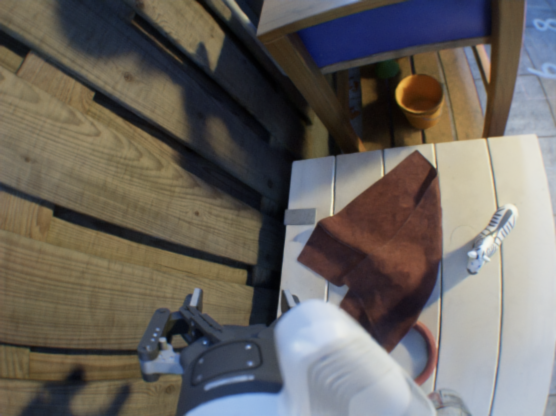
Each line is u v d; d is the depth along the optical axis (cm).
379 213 54.6
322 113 62.1
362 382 8.5
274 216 80.9
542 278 35.9
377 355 9.1
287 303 24.0
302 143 95.9
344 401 8.6
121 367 39.8
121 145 40.5
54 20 29.6
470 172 47.8
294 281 59.5
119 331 37.7
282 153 87.1
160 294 45.0
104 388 33.7
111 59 38.5
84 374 34.2
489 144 47.0
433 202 49.1
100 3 37.1
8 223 27.1
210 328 18.4
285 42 44.1
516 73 39.0
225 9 63.5
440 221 47.6
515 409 30.9
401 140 92.5
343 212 58.7
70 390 29.3
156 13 45.6
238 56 67.5
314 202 63.0
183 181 51.3
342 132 68.3
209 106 58.0
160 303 44.8
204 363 12.9
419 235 49.2
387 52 48.8
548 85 81.9
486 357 37.2
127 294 39.8
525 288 37.2
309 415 8.6
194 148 54.6
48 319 29.0
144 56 43.9
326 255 57.6
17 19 24.7
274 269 76.1
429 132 88.0
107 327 36.1
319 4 38.4
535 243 38.2
